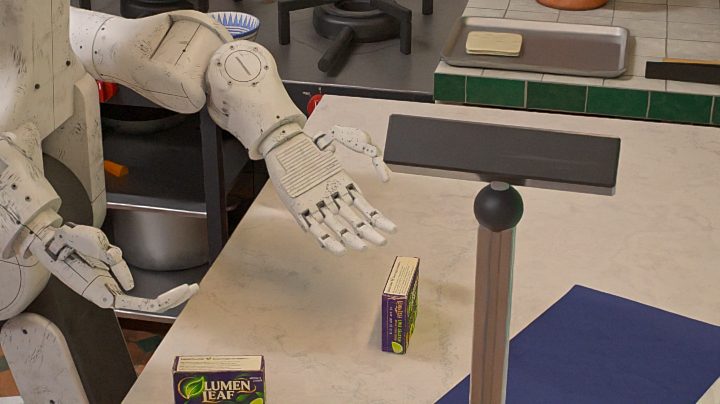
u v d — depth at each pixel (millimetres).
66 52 1410
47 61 1368
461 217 1620
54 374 1493
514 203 675
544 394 1271
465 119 1909
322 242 1353
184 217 2624
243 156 2614
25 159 1213
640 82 2047
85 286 1179
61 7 1371
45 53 1358
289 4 2322
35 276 1398
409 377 1298
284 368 1312
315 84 2179
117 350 1574
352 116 1919
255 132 1385
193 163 2583
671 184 1708
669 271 1496
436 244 1555
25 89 1334
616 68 2100
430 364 1319
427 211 1635
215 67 1390
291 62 2269
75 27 1481
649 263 1513
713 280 1477
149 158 2604
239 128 1411
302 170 1386
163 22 1434
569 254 1532
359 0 2461
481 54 2160
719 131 1870
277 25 2453
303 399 1263
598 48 2188
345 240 1355
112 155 2617
